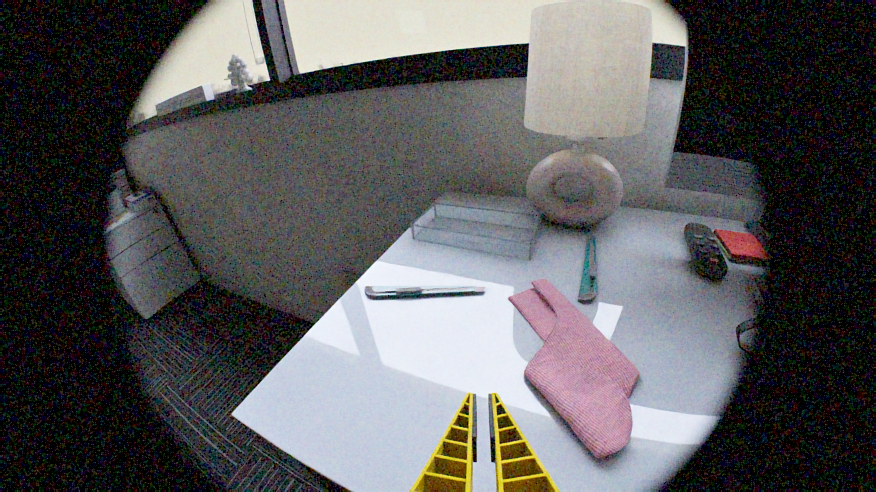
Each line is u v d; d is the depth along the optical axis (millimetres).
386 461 210
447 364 283
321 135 781
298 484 779
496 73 530
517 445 118
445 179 704
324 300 1231
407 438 225
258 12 662
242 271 1428
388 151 726
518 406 240
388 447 220
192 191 1239
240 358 1214
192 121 980
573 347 277
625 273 372
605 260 400
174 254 1516
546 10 315
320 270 1123
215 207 1217
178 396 1037
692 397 219
